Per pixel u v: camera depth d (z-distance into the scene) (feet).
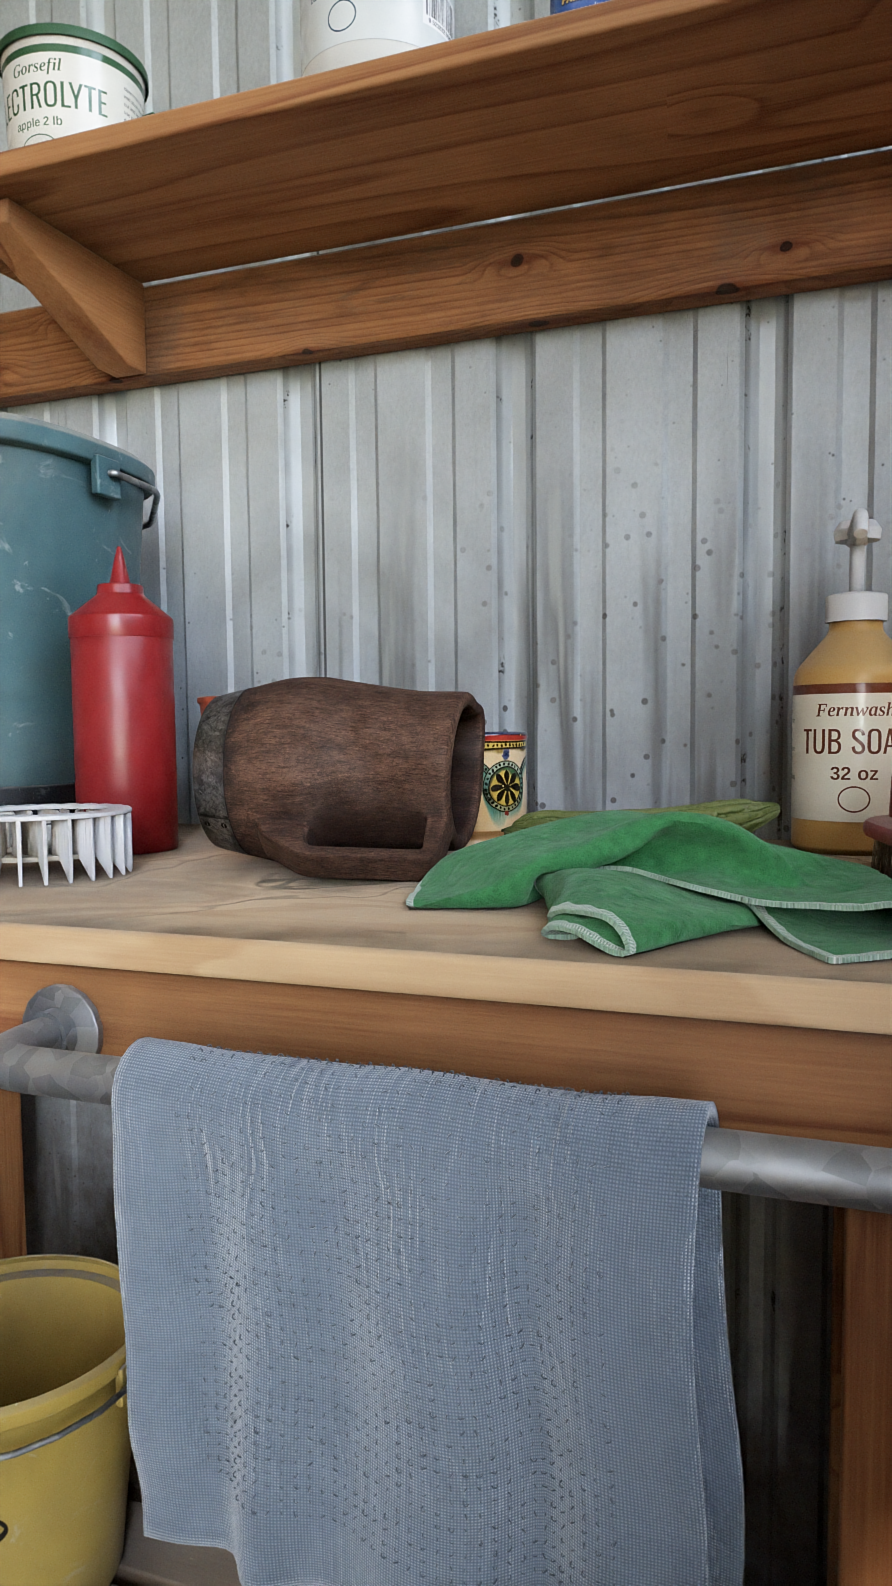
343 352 3.341
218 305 3.414
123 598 2.637
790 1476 3.183
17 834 2.092
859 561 2.552
